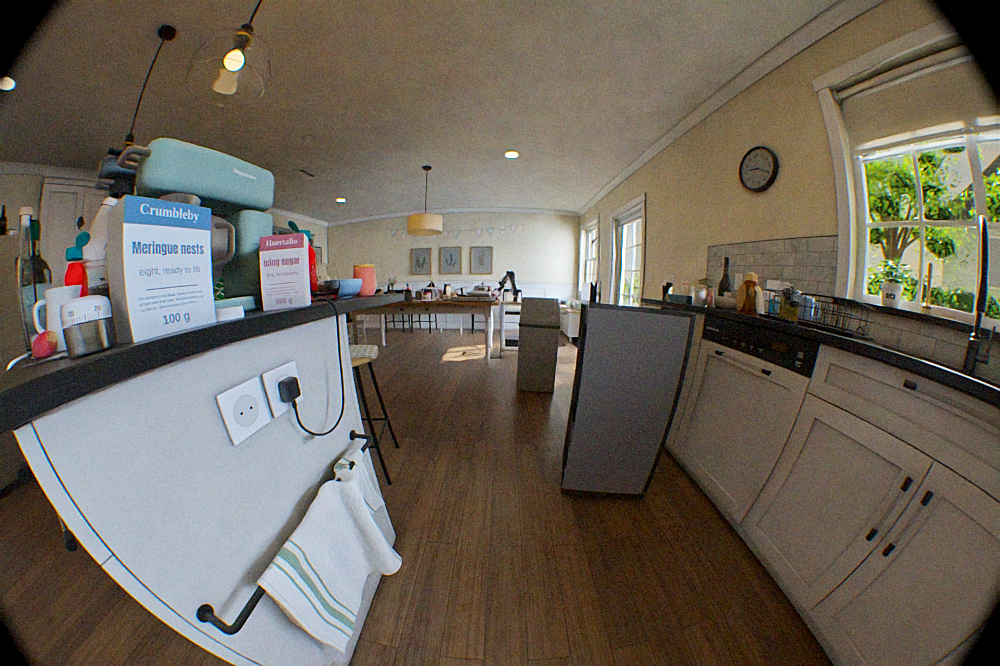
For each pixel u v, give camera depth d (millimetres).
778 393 570
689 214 1611
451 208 4671
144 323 126
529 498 1060
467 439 1535
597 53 873
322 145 1802
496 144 2241
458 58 1007
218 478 208
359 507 434
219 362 234
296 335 404
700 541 681
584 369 897
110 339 87
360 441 645
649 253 2339
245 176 304
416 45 853
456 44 881
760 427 633
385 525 737
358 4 467
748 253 1084
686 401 1113
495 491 1106
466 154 2470
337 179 2698
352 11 500
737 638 275
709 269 1477
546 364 2161
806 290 710
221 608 129
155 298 138
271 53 560
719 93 835
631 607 507
